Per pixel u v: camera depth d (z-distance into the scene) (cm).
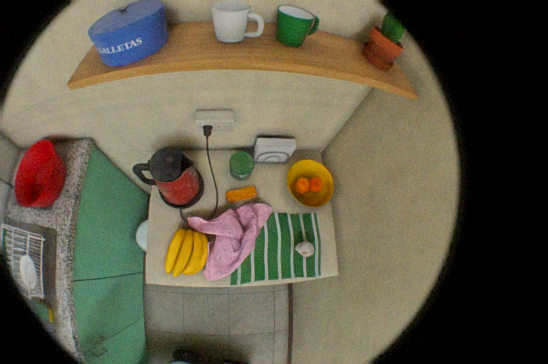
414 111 31.5
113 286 82.2
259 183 78.3
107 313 70.8
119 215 98.1
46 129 60.2
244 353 108.9
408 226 35.1
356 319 48.5
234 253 66.4
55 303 44.2
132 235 112.4
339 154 70.9
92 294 63.8
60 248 52.7
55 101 47.7
